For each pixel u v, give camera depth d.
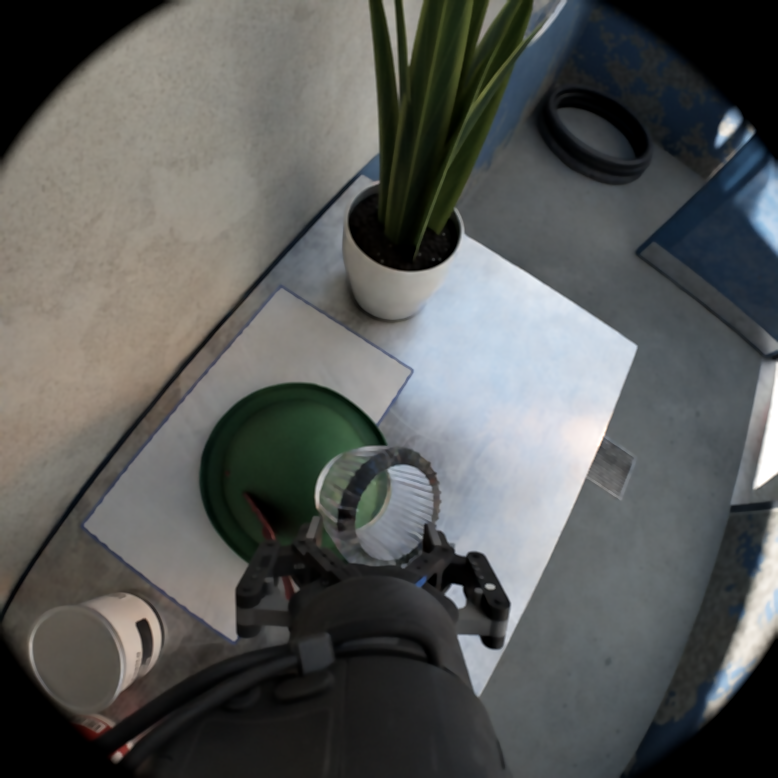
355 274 0.489
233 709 0.098
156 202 0.336
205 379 0.520
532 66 1.341
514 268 0.638
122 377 0.432
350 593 0.152
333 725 0.089
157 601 0.436
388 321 0.580
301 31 0.350
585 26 1.805
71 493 0.453
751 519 1.374
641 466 1.506
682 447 1.556
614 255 1.806
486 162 1.711
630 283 1.769
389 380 0.553
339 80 0.458
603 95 2.005
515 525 0.517
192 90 0.293
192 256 0.426
